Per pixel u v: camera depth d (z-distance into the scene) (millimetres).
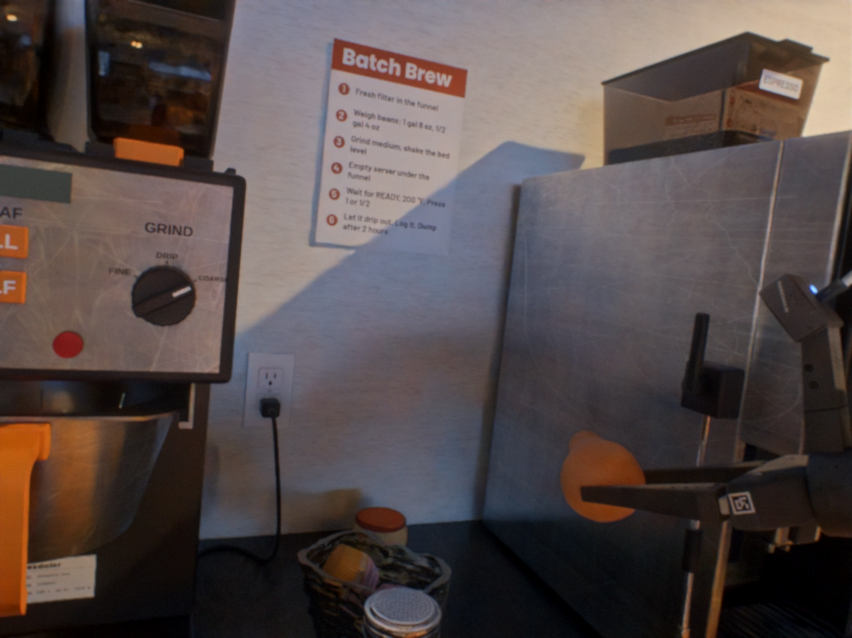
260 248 911
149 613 670
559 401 876
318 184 931
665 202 711
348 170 941
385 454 1026
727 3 1181
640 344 734
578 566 814
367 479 1019
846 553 710
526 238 987
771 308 416
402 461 1039
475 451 1090
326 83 918
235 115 876
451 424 1066
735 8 1190
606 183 811
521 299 989
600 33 1084
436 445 1060
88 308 416
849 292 513
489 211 1044
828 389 399
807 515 388
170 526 667
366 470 1017
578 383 839
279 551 916
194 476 670
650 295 724
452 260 1029
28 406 585
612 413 771
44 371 412
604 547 769
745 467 481
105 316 421
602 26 1084
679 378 675
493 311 1070
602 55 1091
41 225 400
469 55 997
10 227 391
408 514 1055
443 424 1060
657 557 687
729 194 629
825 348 400
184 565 678
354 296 973
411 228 990
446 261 1025
